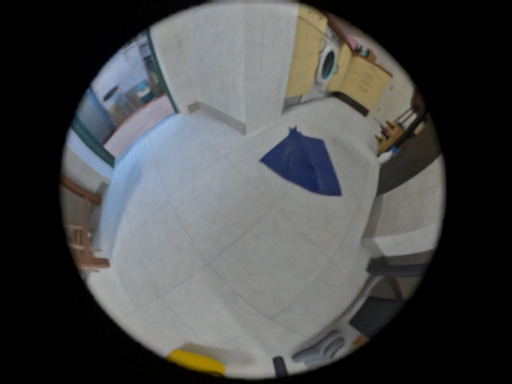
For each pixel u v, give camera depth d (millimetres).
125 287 184
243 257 334
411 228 101
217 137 569
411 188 156
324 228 371
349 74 643
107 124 677
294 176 462
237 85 333
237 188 440
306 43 219
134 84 751
